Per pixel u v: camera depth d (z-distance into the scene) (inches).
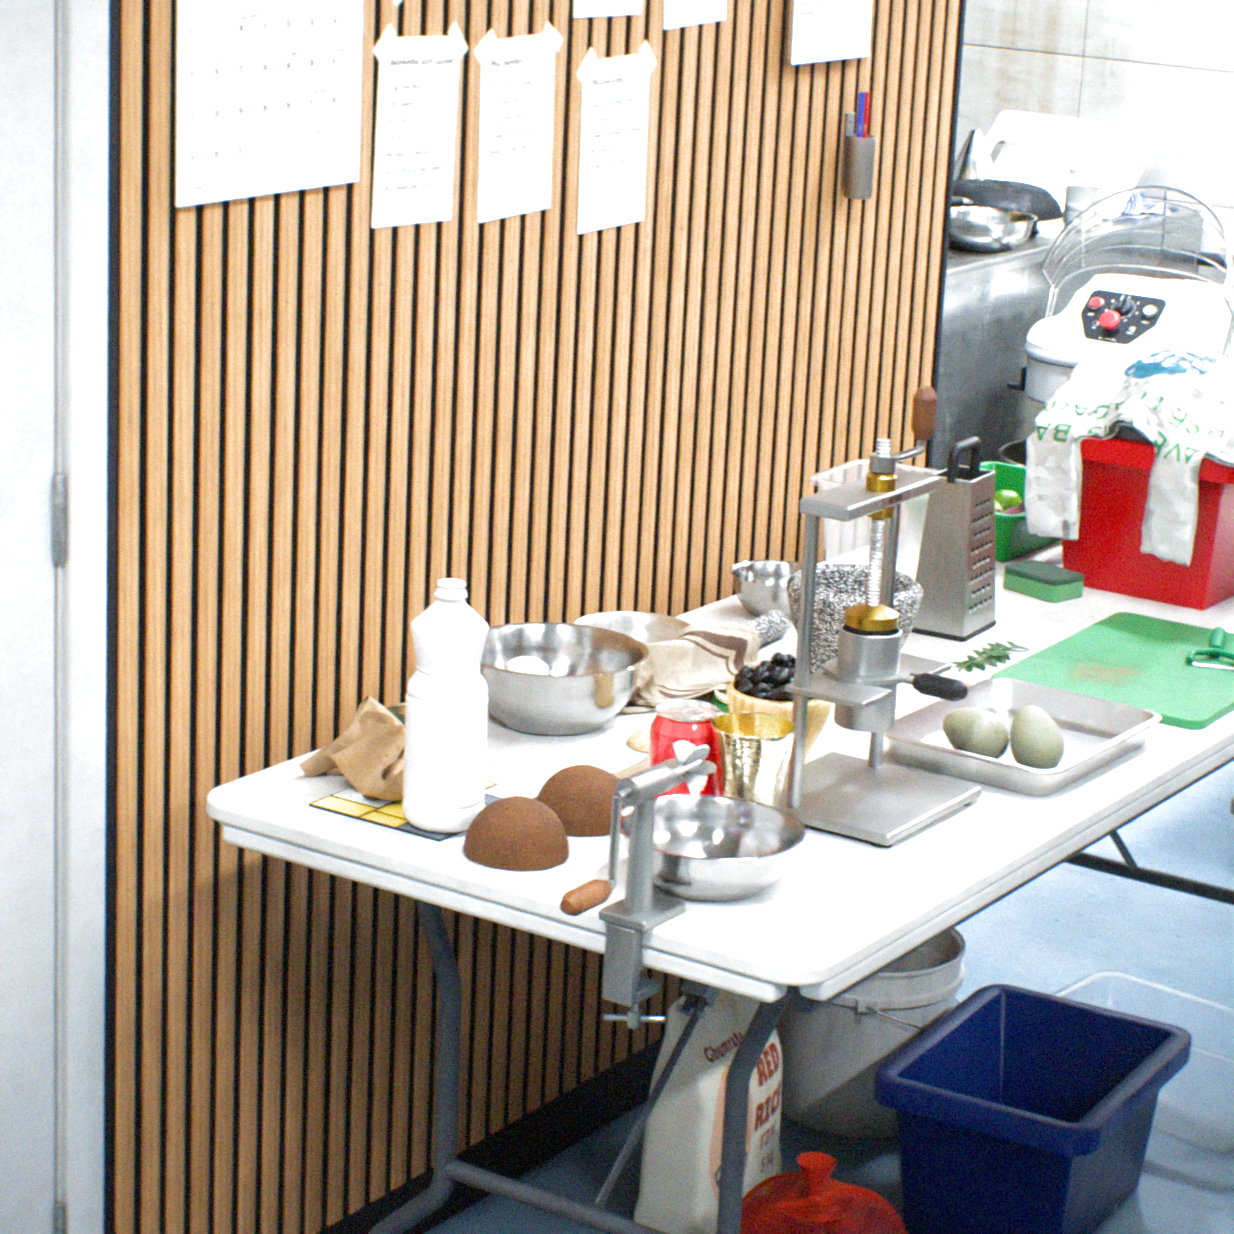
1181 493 164.25
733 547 170.83
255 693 138.24
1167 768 141.39
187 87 126.82
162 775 133.95
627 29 153.44
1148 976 195.33
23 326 122.07
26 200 120.93
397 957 151.39
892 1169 167.21
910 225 180.95
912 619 151.00
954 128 183.35
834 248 174.09
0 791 125.86
